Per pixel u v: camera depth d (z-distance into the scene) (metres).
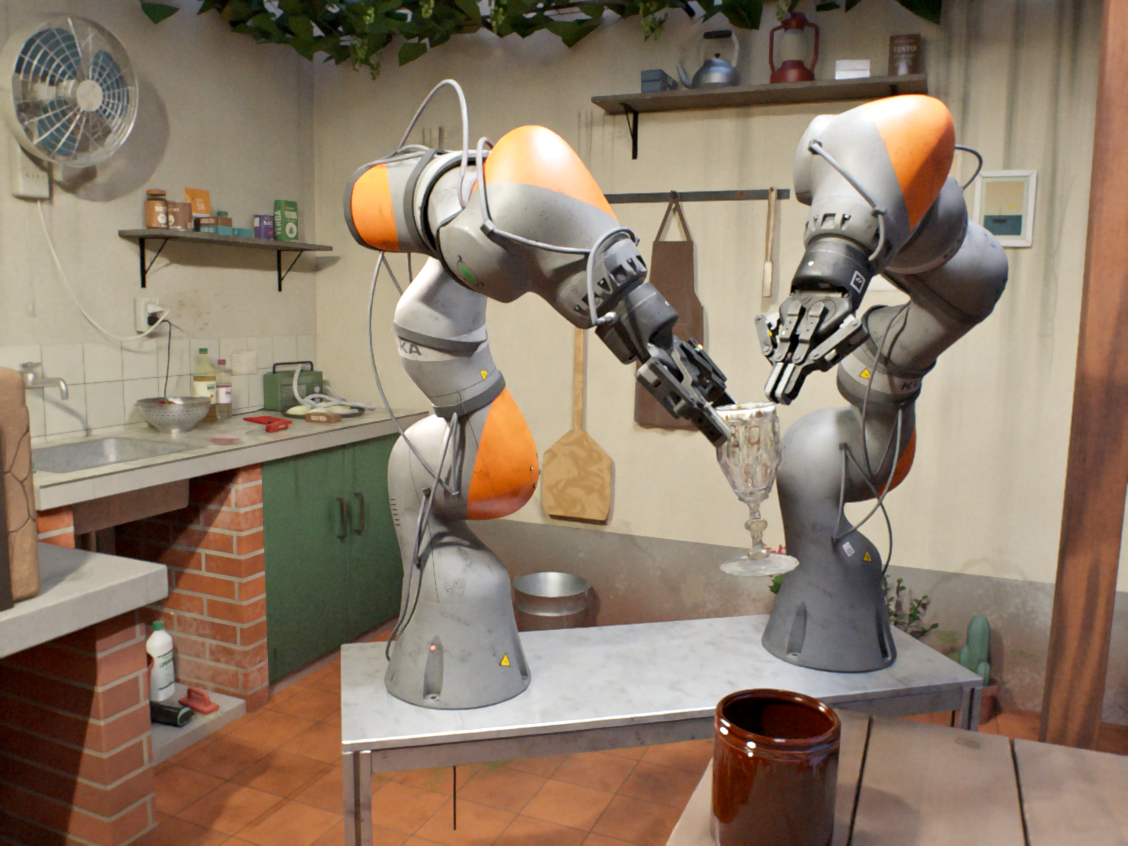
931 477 3.004
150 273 3.068
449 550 1.398
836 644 1.535
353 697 1.401
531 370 3.540
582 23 3.280
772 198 3.040
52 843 1.846
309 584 3.094
